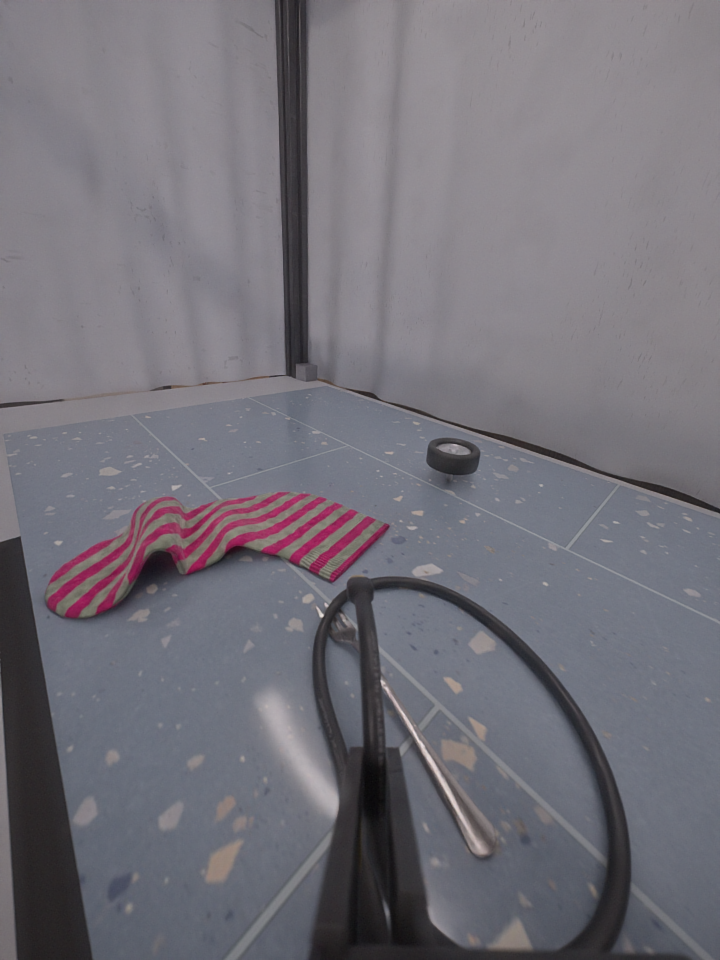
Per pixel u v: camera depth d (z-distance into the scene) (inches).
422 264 24.01
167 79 22.69
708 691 8.15
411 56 20.91
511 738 7.00
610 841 5.58
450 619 9.52
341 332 30.72
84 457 16.58
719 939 4.90
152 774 6.13
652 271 15.92
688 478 17.09
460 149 20.60
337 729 6.65
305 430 21.66
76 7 19.14
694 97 13.94
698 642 9.37
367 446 20.01
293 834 5.57
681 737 7.22
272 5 25.20
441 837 5.64
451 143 20.94
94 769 6.14
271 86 26.81
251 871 5.18
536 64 16.99
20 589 9.53
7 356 22.04
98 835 5.42
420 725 7.11
